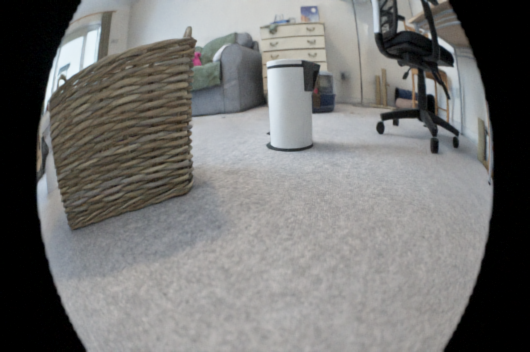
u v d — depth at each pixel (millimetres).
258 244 343
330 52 2466
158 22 3011
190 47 463
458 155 632
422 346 110
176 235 370
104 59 311
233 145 944
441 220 298
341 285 246
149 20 3047
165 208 465
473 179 393
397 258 260
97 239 330
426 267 218
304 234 356
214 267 298
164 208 465
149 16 3024
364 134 994
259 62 2503
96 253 288
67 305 116
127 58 352
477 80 541
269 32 2192
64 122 268
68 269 205
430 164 572
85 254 273
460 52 751
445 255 215
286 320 212
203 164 739
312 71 708
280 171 625
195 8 2777
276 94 763
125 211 436
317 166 639
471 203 291
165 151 473
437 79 614
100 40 2434
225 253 326
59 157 280
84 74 283
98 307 177
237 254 323
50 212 379
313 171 606
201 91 2198
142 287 245
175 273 282
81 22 1606
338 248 312
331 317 205
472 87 723
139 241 346
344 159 678
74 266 225
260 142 952
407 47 689
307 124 787
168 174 494
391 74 2270
